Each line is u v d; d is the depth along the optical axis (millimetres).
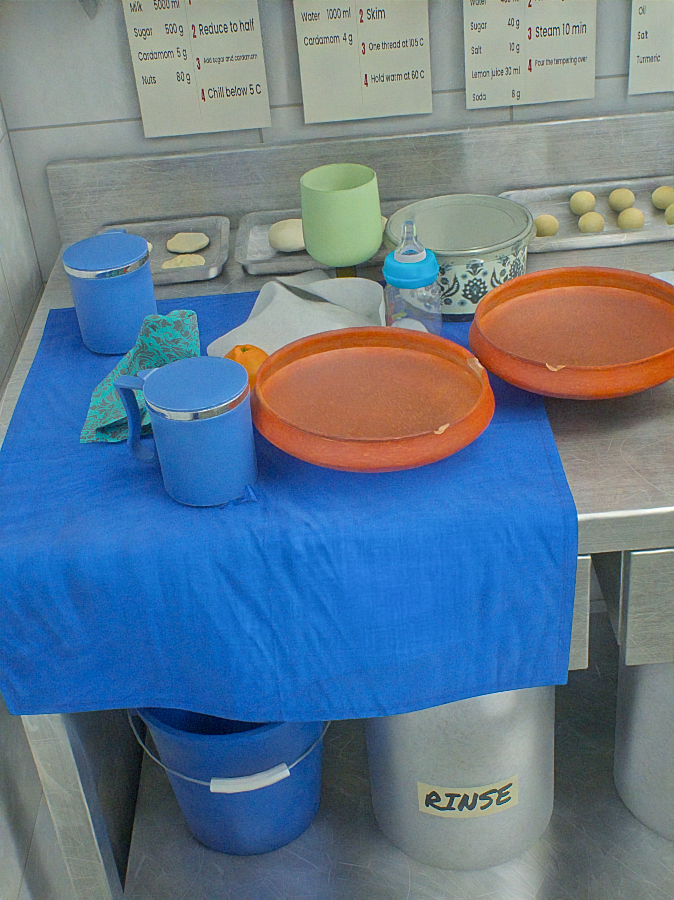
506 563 1025
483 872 1527
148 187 1529
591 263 1396
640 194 1526
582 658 1100
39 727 1168
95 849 1260
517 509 1021
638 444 1092
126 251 1271
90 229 1557
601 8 1448
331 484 1078
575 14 1435
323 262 1302
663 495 1027
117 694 1094
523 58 1460
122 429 1175
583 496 1035
